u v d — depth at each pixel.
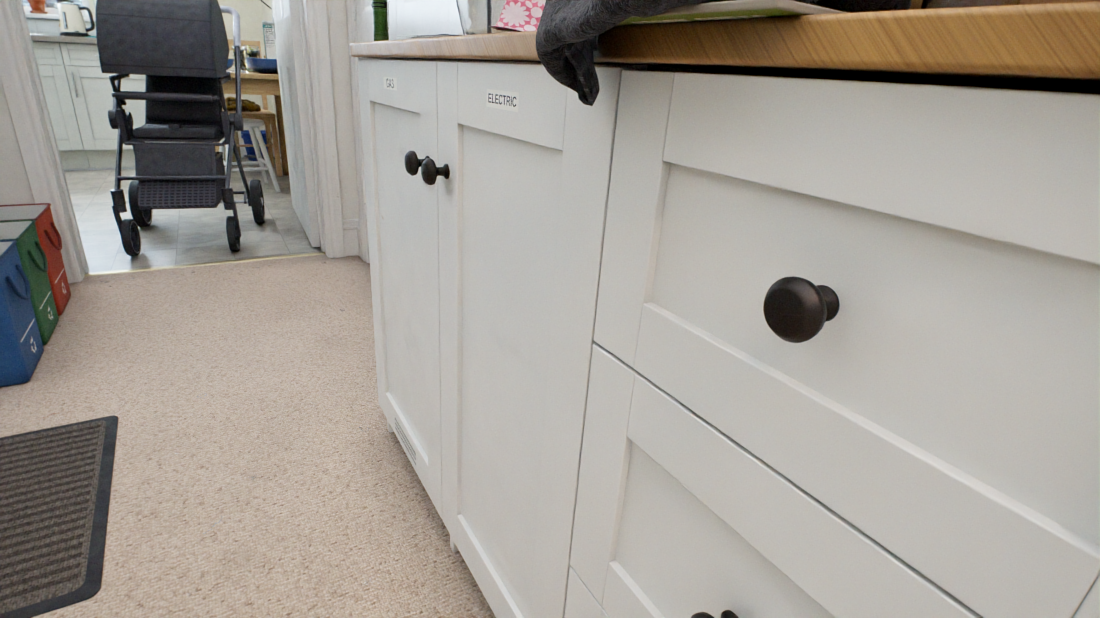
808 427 0.319
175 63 2.335
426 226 0.848
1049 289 0.220
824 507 0.319
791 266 0.322
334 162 2.429
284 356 1.696
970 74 0.228
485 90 0.610
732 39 0.312
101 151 4.106
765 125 0.314
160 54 2.309
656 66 0.418
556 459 0.592
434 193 0.796
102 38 2.232
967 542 0.253
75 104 3.887
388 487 1.198
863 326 0.290
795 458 0.329
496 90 0.586
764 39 0.295
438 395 0.920
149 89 2.656
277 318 1.941
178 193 2.456
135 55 2.279
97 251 2.465
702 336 0.381
